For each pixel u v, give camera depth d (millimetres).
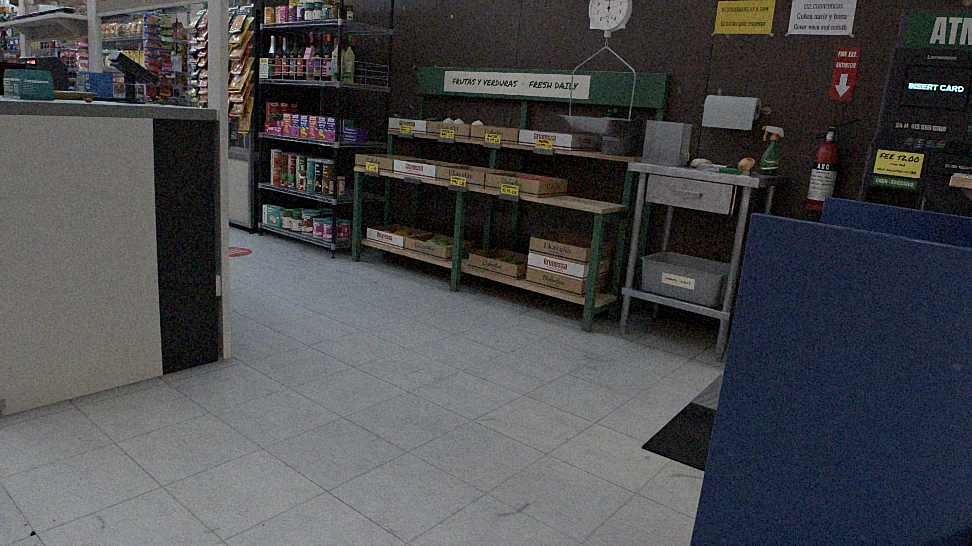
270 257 4152
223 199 2344
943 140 2345
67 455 1729
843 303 704
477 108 4156
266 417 2059
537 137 3519
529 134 3549
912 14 2450
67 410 1973
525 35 3852
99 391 2121
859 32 2756
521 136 3584
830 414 727
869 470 707
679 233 3419
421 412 2190
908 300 662
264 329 2848
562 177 3828
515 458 1941
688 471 1938
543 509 1693
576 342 3018
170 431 1915
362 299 3414
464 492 1742
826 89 2875
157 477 1675
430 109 4412
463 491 1747
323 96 5068
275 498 1639
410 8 4402
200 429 1945
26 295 1886
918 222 1014
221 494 1632
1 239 1803
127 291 2132
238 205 4878
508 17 3910
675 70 3309
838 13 2796
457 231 3622
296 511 1594
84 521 1467
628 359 2849
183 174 2204
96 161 1969
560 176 3836
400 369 2539
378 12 4601
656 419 2277
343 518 1584
